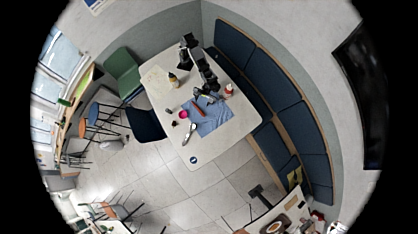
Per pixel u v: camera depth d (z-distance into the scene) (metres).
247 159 1.384
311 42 0.334
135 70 1.082
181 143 0.733
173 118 0.776
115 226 0.393
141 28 0.775
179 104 0.801
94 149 1.345
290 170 0.911
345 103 0.274
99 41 0.487
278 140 1.005
